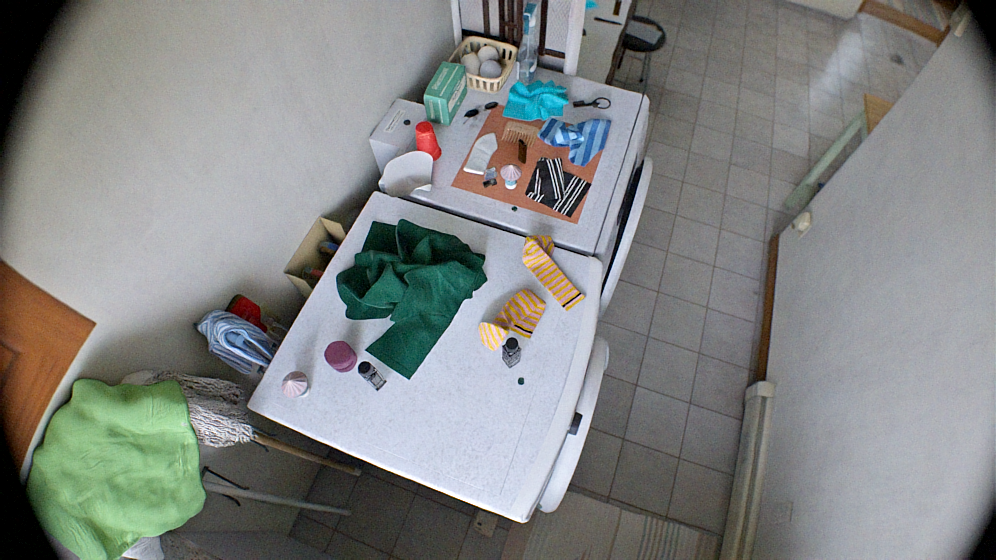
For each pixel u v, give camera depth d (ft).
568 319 3.860
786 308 6.706
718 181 8.673
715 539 5.856
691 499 6.122
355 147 4.661
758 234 8.141
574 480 6.221
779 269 7.398
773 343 6.778
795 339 6.128
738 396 6.791
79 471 2.184
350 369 3.576
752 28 11.064
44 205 1.941
